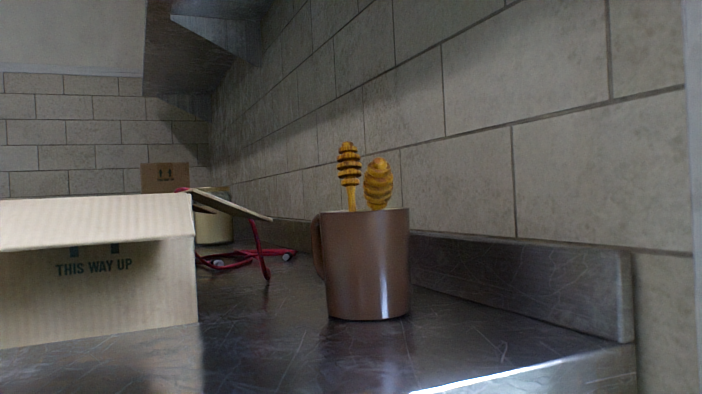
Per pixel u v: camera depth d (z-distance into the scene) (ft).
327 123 2.773
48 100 6.493
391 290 1.376
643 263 1.070
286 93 3.479
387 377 0.950
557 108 1.266
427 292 1.718
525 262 1.320
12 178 6.329
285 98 3.508
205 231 3.860
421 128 1.869
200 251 3.536
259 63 4.025
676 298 1.008
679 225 0.995
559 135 1.264
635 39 1.062
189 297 1.454
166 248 1.432
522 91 1.376
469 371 0.959
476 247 1.509
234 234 5.096
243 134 4.918
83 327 1.352
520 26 1.371
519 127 1.394
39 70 6.451
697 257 0.956
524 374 0.963
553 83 1.274
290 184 3.500
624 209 1.106
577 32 1.198
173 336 1.320
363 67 2.308
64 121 6.560
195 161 7.188
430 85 1.798
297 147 3.306
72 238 1.155
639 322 1.086
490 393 0.931
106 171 6.742
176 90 6.330
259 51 4.027
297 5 3.157
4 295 1.286
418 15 1.849
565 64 1.236
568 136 1.238
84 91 6.655
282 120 3.607
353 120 2.443
